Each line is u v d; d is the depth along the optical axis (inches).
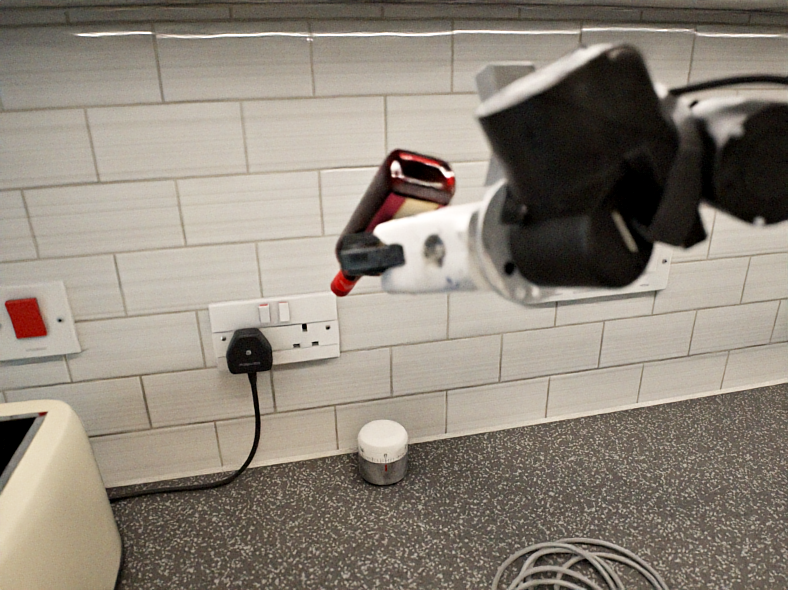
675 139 10.01
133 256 23.94
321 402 28.58
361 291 26.85
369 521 25.33
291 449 29.21
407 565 23.02
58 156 21.89
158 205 23.42
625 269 10.79
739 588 21.47
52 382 25.14
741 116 9.45
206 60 21.84
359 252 14.37
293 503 26.45
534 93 9.25
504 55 24.28
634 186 10.84
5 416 20.02
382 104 23.93
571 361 31.12
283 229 24.95
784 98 28.07
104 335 24.90
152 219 23.57
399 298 27.42
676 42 25.75
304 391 28.13
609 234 10.51
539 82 9.77
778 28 26.60
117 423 26.56
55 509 17.32
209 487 27.36
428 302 27.84
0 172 21.63
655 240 10.39
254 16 21.65
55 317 23.79
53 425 19.56
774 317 33.36
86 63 20.95
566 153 9.60
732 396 34.12
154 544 24.16
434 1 22.42
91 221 23.05
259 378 27.33
